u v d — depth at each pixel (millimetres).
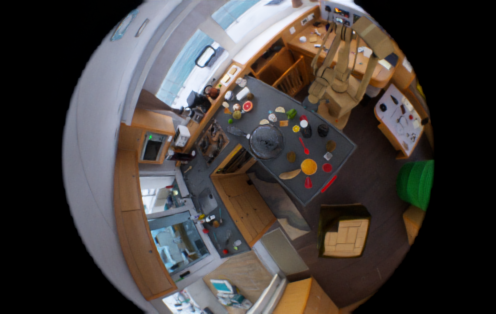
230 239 1222
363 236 799
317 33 850
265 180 2024
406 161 785
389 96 732
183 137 1631
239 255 2200
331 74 397
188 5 359
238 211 1409
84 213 83
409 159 748
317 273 1303
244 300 1918
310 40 943
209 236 1428
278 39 1098
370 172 1146
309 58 1111
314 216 1532
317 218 1503
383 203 968
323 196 1499
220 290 2400
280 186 1871
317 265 1344
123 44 125
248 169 2234
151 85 1032
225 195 1458
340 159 729
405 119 616
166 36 496
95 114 151
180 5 343
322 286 1169
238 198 1590
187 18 646
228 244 1235
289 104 969
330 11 557
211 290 2741
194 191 1641
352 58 715
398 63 352
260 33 1121
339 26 280
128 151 1031
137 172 997
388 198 929
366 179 1173
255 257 1986
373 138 1138
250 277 1988
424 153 514
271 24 1017
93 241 79
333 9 502
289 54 1281
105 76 129
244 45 1240
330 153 698
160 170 1585
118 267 176
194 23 735
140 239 628
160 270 558
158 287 426
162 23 405
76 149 75
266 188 2002
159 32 455
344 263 1104
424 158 513
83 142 106
